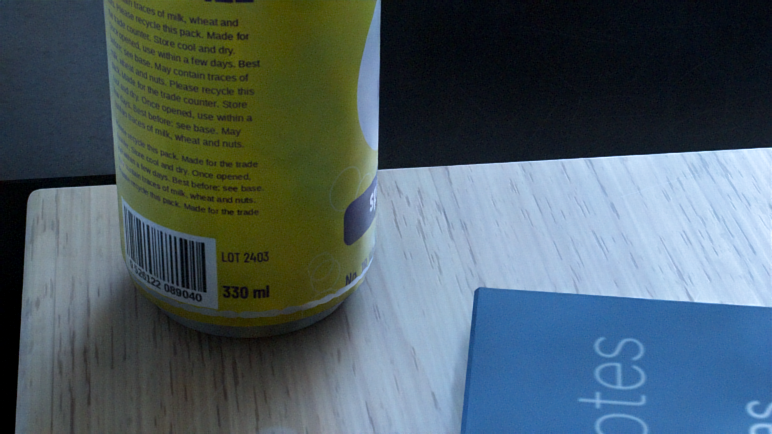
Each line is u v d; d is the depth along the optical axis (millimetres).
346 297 445
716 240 489
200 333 444
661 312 439
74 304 454
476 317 435
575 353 423
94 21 1119
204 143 406
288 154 409
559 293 446
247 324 433
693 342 428
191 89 399
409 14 1233
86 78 1138
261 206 414
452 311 455
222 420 414
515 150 1304
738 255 482
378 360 436
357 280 445
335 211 425
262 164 409
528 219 496
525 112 1288
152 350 438
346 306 456
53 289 460
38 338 441
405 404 421
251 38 391
